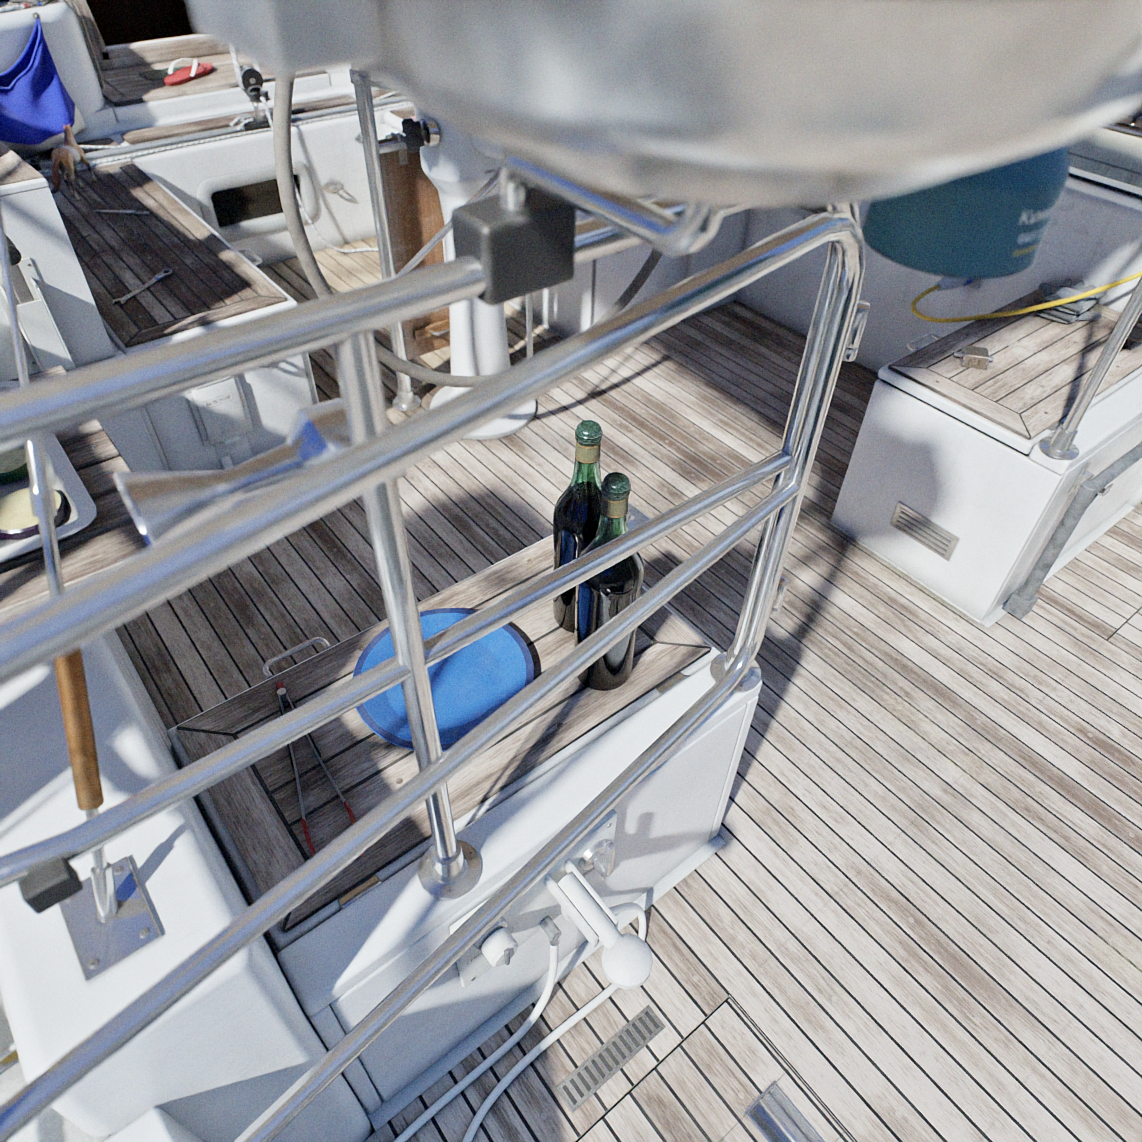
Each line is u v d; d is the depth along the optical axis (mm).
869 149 219
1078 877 1427
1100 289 1868
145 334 1824
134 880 713
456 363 2255
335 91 3167
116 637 1530
